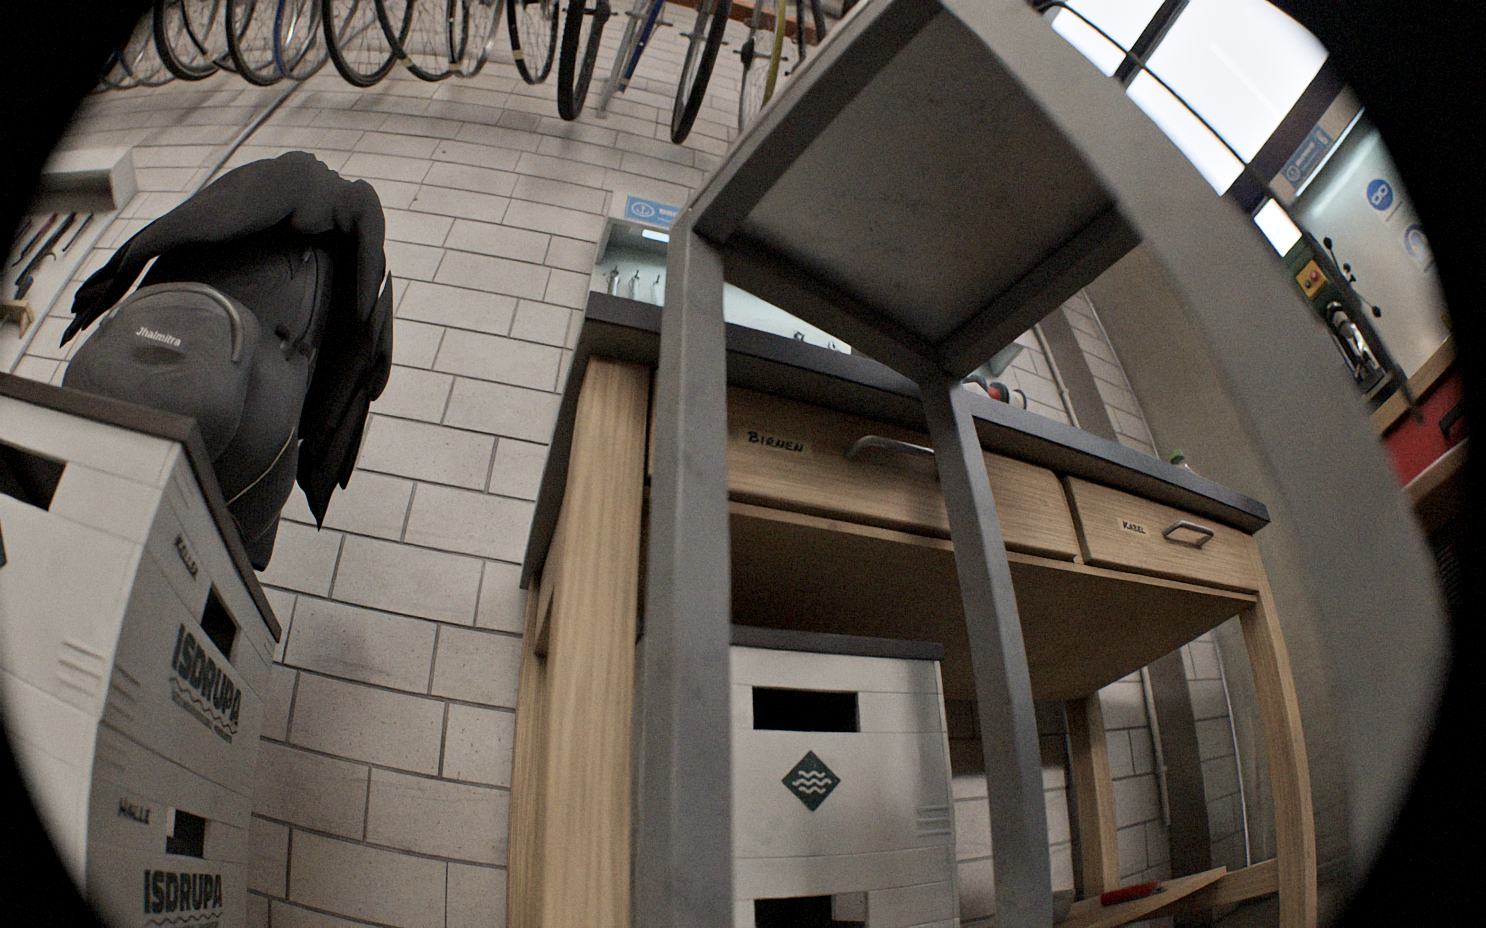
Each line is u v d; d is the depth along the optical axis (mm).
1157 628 938
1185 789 1351
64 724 221
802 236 568
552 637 518
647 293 1534
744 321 1592
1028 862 412
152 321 455
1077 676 1120
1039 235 549
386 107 1675
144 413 330
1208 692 1571
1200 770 1403
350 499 1068
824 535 649
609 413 610
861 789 565
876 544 666
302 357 621
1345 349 1078
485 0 1425
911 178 511
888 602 785
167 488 327
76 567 267
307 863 746
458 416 1227
